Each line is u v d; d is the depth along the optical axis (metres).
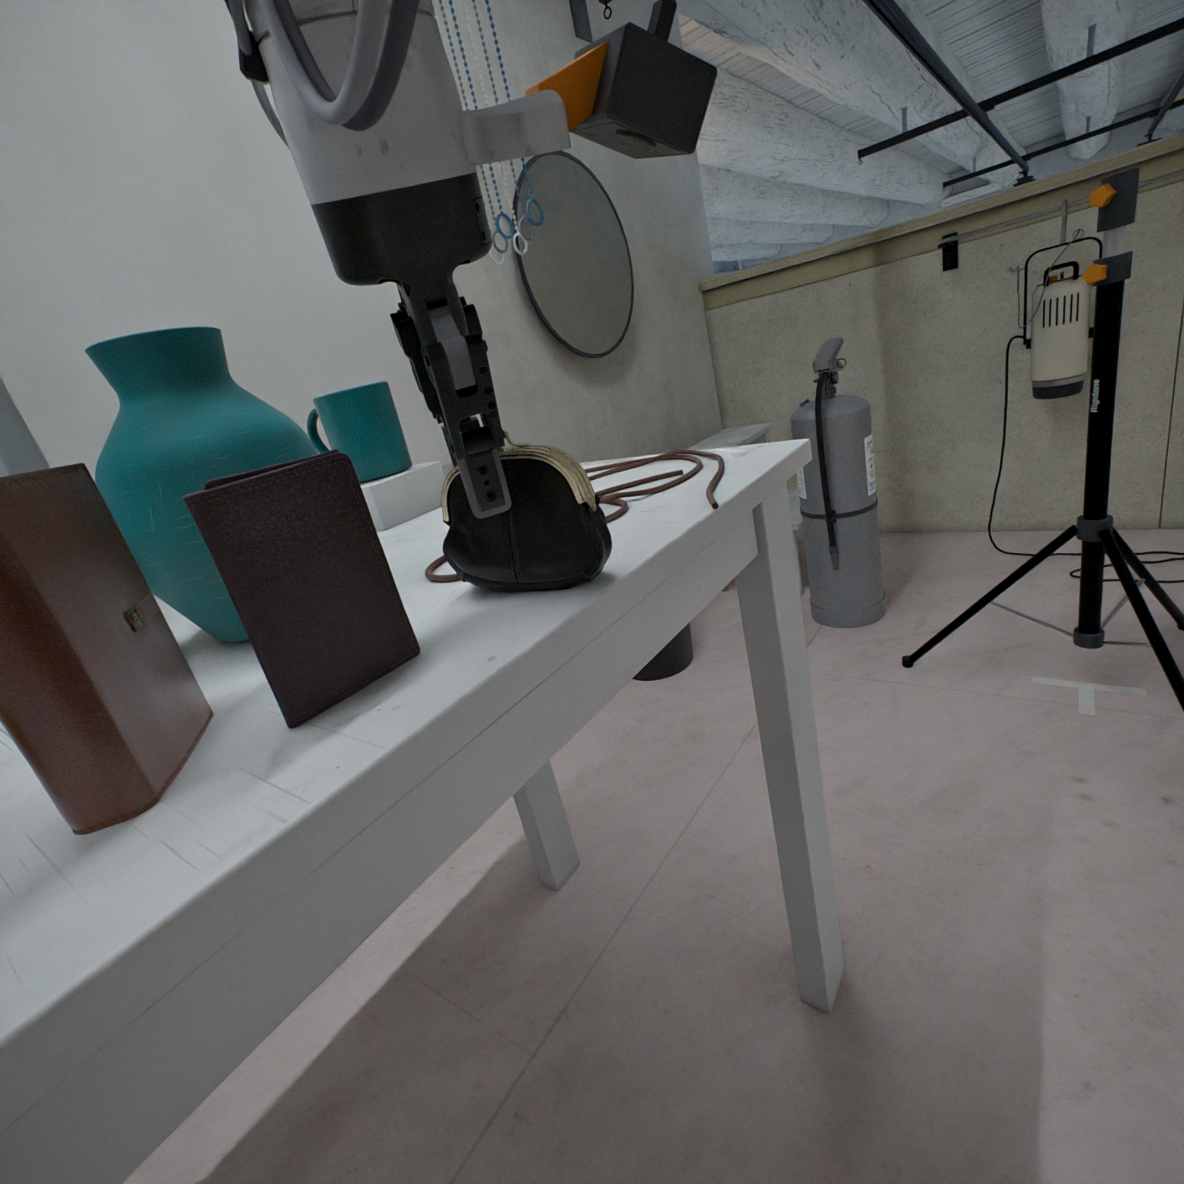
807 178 5.947
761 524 0.590
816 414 1.521
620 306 1.898
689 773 1.321
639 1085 0.790
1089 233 1.707
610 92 0.260
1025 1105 0.693
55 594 0.221
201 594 0.373
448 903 1.138
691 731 1.458
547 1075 0.825
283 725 0.281
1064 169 10.380
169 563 0.356
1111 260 1.007
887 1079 0.738
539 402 1.676
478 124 0.258
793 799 0.704
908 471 2.204
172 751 0.261
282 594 0.267
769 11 2.498
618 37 0.256
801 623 0.678
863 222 11.260
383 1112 0.832
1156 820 0.975
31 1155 0.190
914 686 1.422
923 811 1.086
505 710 0.288
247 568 0.256
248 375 0.965
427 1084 0.851
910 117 4.659
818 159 5.720
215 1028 0.226
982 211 1.816
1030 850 0.971
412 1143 0.791
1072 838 0.975
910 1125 0.696
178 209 0.886
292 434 0.395
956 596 1.767
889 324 2.056
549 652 0.311
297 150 0.249
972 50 5.151
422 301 0.271
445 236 0.263
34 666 0.214
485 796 0.328
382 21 0.112
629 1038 0.844
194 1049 0.221
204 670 0.376
